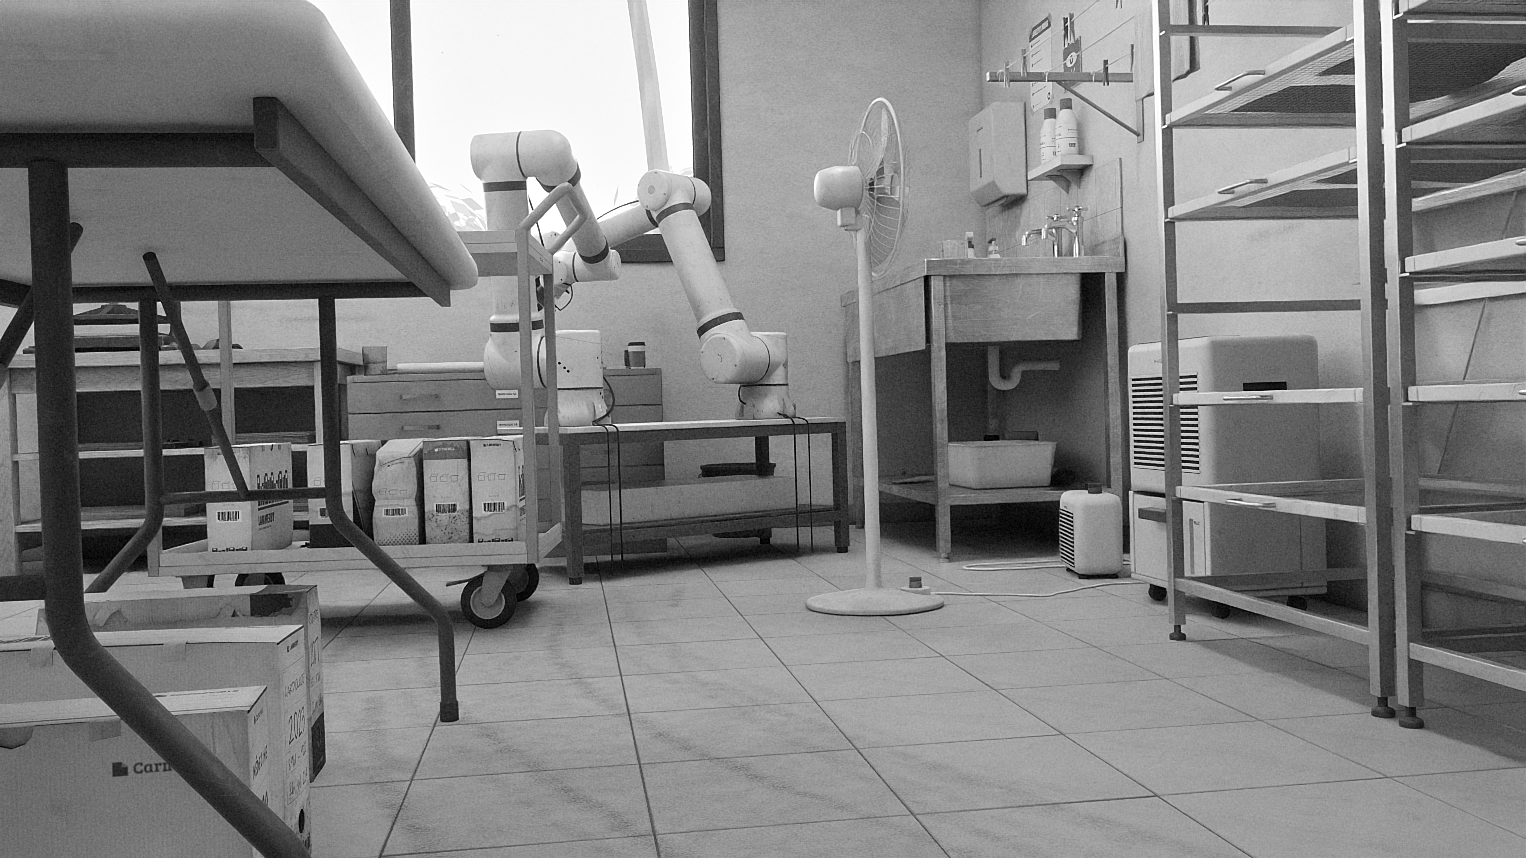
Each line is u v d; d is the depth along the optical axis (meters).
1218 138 3.399
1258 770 1.672
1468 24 1.955
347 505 2.981
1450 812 1.485
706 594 3.396
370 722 2.085
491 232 2.900
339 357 4.371
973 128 4.975
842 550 4.236
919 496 4.098
